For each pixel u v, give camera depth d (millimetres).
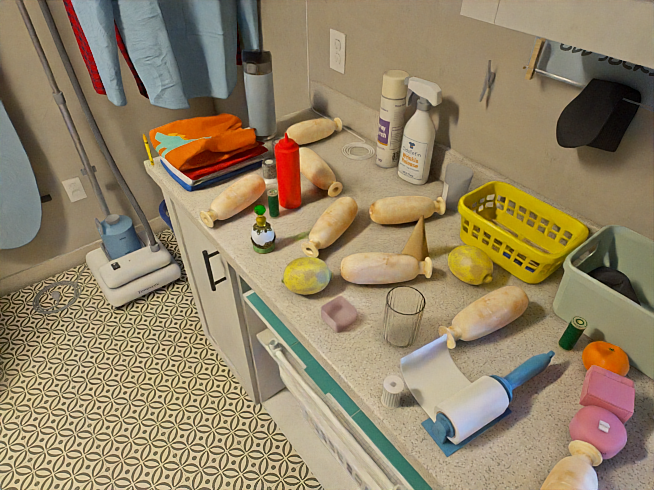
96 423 1615
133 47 1373
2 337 1891
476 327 764
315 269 835
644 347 723
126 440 1571
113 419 1627
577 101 786
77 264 2216
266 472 1497
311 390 1161
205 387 1729
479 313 771
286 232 1017
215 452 1544
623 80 762
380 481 1012
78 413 1643
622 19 470
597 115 753
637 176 823
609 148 807
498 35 920
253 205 1093
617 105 776
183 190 1136
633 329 724
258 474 1492
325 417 1124
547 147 938
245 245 982
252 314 1251
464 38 984
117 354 1836
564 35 521
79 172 1997
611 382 665
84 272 2186
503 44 920
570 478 569
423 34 1065
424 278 914
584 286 759
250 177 1067
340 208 982
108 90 1425
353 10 1212
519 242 853
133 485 1460
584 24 500
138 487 1456
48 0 1604
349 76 1337
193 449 1550
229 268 1108
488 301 786
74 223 2108
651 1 451
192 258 1414
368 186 1162
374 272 855
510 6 556
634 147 807
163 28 1354
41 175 1903
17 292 2082
